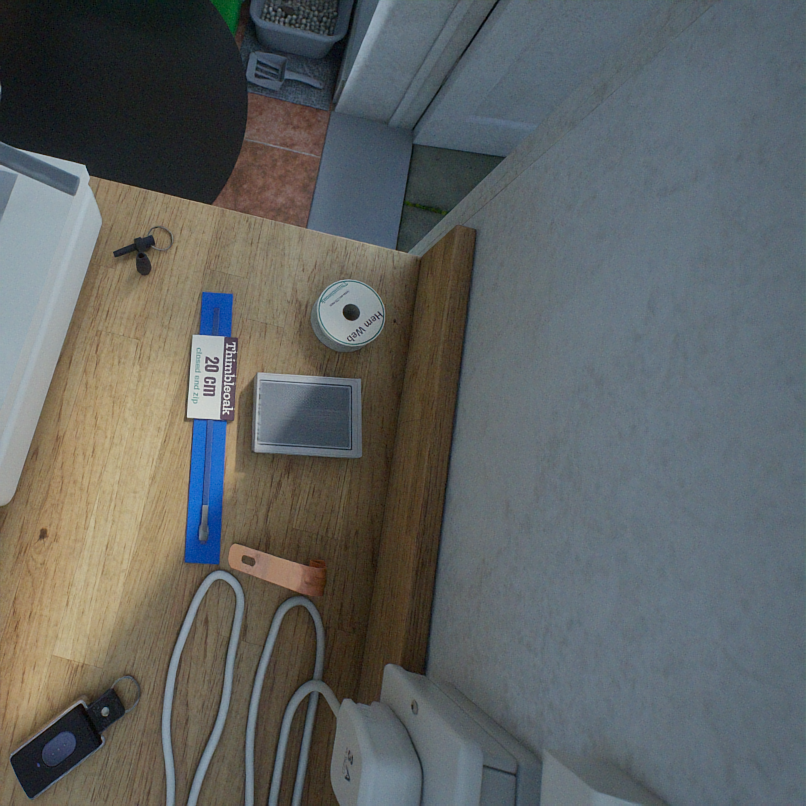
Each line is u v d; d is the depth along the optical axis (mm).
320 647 353
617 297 225
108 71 1080
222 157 1041
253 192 1453
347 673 355
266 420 376
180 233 431
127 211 434
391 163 1489
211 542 371
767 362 157
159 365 403
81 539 370
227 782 337
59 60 1082
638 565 184
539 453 252
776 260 162
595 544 205
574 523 219
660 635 170
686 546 169
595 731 185
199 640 357
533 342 278
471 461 311
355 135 1507
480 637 263
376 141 1505
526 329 288
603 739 181
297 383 383
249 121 1509
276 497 382
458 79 1250
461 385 347
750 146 180
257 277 424
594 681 191
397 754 226
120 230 430
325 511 381
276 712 348
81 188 351
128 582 364
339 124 1514
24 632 354
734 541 155
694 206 197
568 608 211
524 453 263
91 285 417
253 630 360
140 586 364
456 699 251
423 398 360
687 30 222
